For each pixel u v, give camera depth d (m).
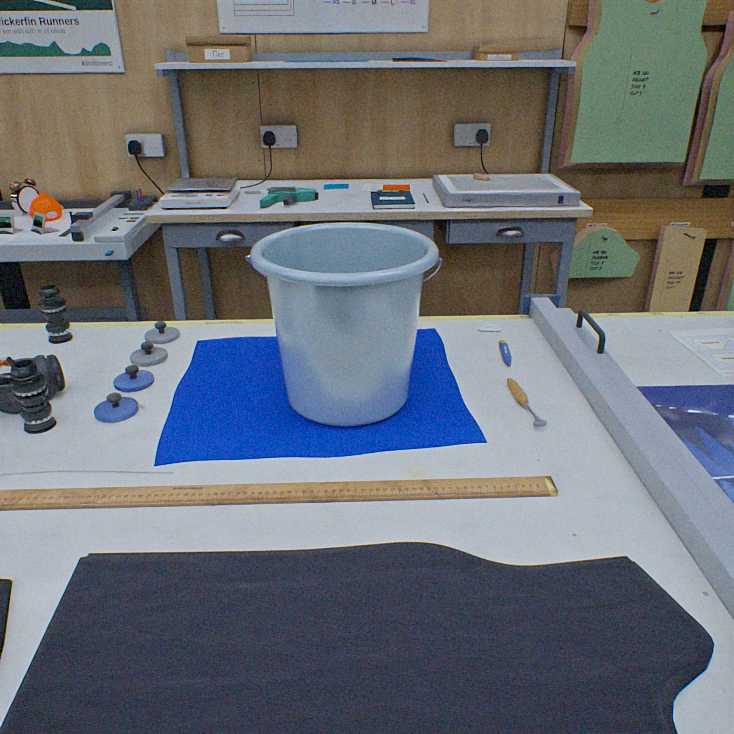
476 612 0.681
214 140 2.660
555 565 0.741
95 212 2.414
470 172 2.755
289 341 0.971
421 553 0.760
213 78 2.553
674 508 0.802
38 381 0.988
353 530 0.810
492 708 0.583
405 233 1.059
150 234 2.564
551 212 2.241
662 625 0.664
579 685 0.603
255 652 0.638
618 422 0.967
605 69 2.482
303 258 1.094
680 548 0.778
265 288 2.960
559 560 0.762
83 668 0.622
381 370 0.974
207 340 1.322
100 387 1.146
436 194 2.462
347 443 0.983
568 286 3.008
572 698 0.591
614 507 0.847
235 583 0.719
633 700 0.589
